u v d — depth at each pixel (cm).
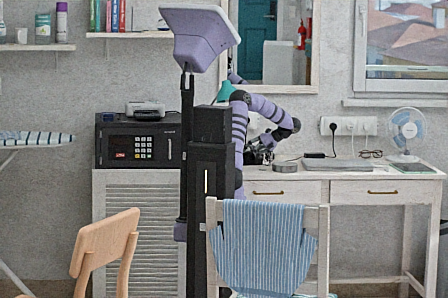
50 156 565.7
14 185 566.2
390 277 577.7
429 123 582.8
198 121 463.1
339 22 569.7
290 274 385.6
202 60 474.9
